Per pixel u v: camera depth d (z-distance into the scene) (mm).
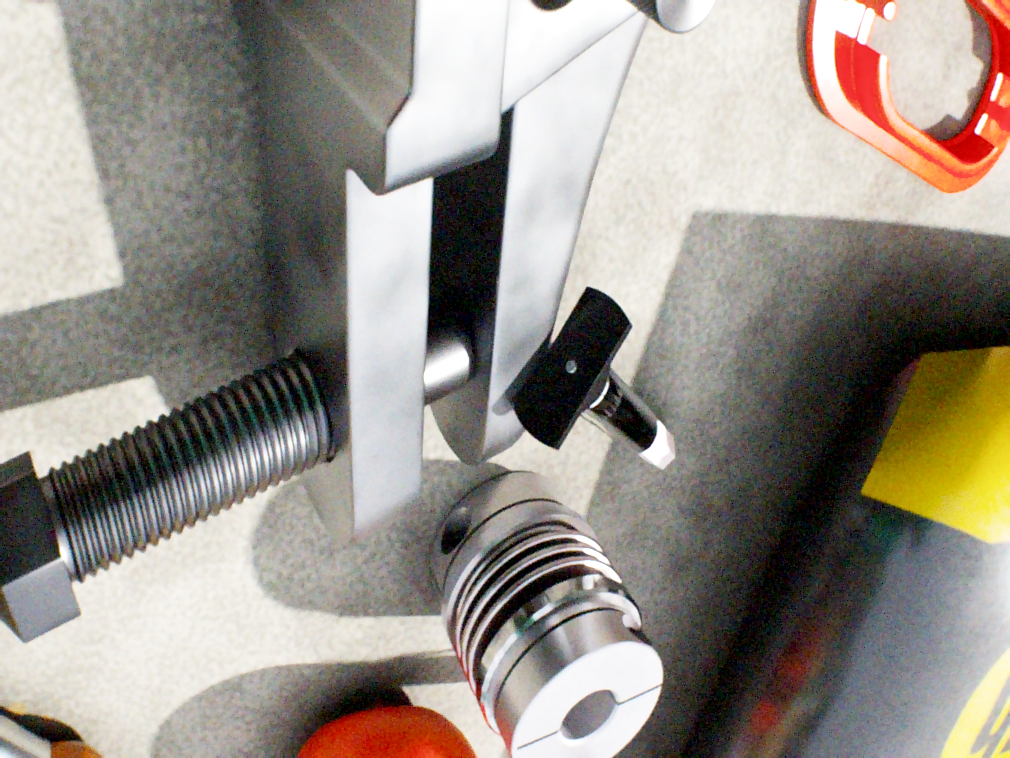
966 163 233
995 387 218
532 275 170
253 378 163
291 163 145
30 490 138
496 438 189
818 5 200
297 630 227
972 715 240
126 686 213
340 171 130
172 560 202
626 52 154
